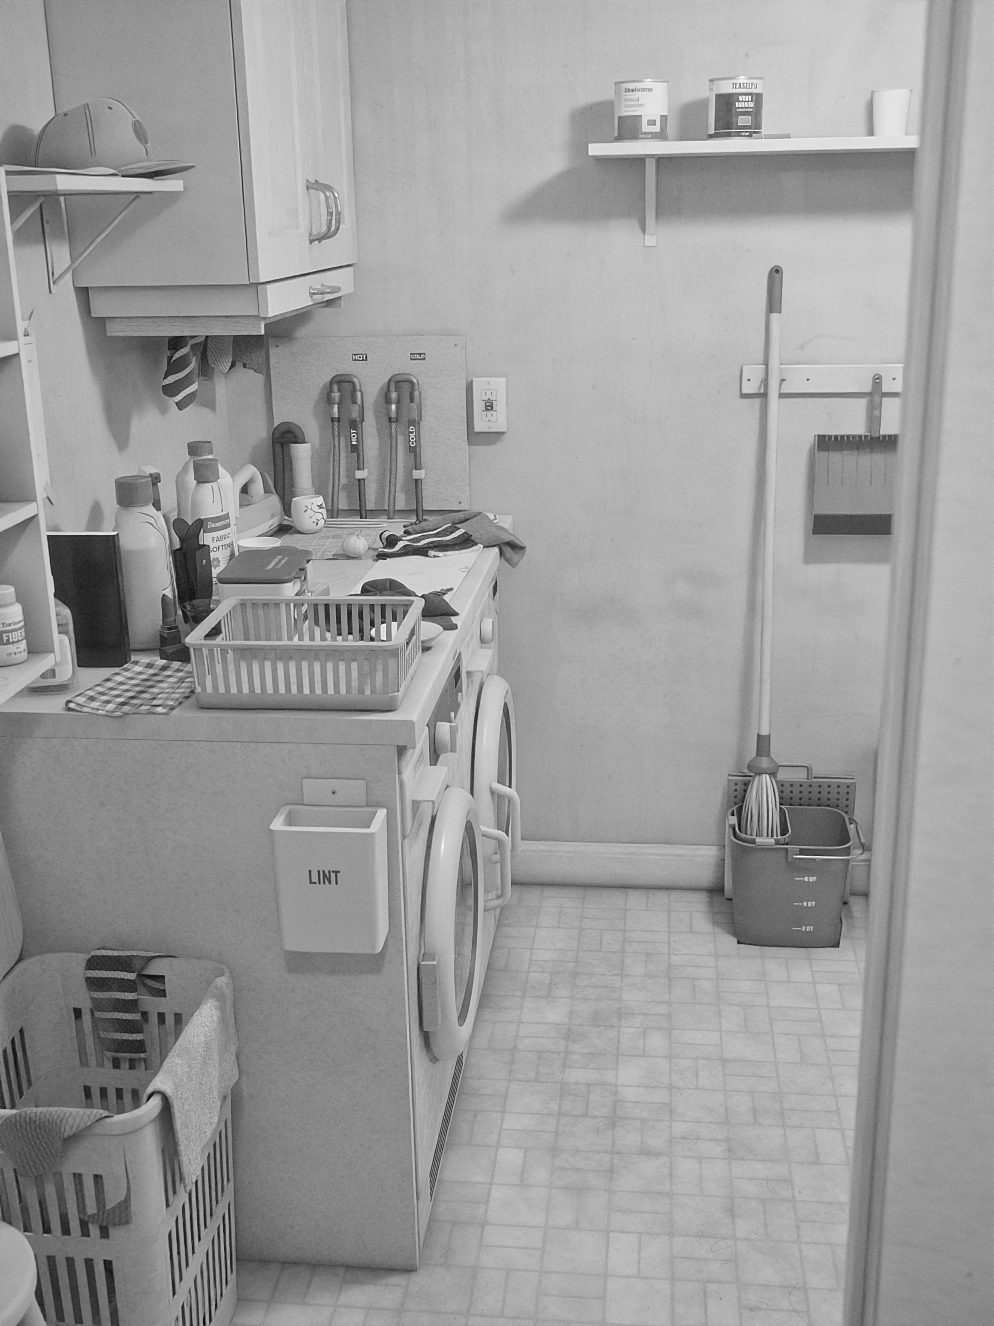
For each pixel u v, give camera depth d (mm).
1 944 2045
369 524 3191
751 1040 2861
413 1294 2214
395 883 2061
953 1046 982
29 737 2056
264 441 3283
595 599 3309
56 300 2342
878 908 1056
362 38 3001
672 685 3350
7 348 1771
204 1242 2005
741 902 3199
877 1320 1065
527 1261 2277
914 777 984
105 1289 1821
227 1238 2119
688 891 3481
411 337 3161
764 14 2903
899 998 1035
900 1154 1018
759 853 3134
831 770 3369
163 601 2265
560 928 3317
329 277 2847
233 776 2039
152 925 2127
